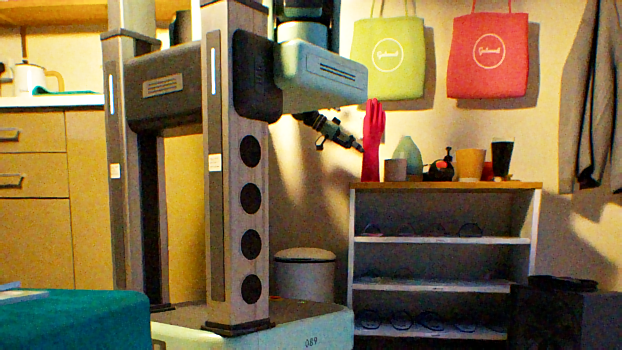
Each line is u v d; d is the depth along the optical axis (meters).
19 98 1.873
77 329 0.367
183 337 1.212
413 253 2.274
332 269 2.163
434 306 2.299
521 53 2.043
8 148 1.937
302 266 2.100
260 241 1.211
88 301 0.418
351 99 1.287
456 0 2.107
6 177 1.956
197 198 1.874
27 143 1.924
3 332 0.304
